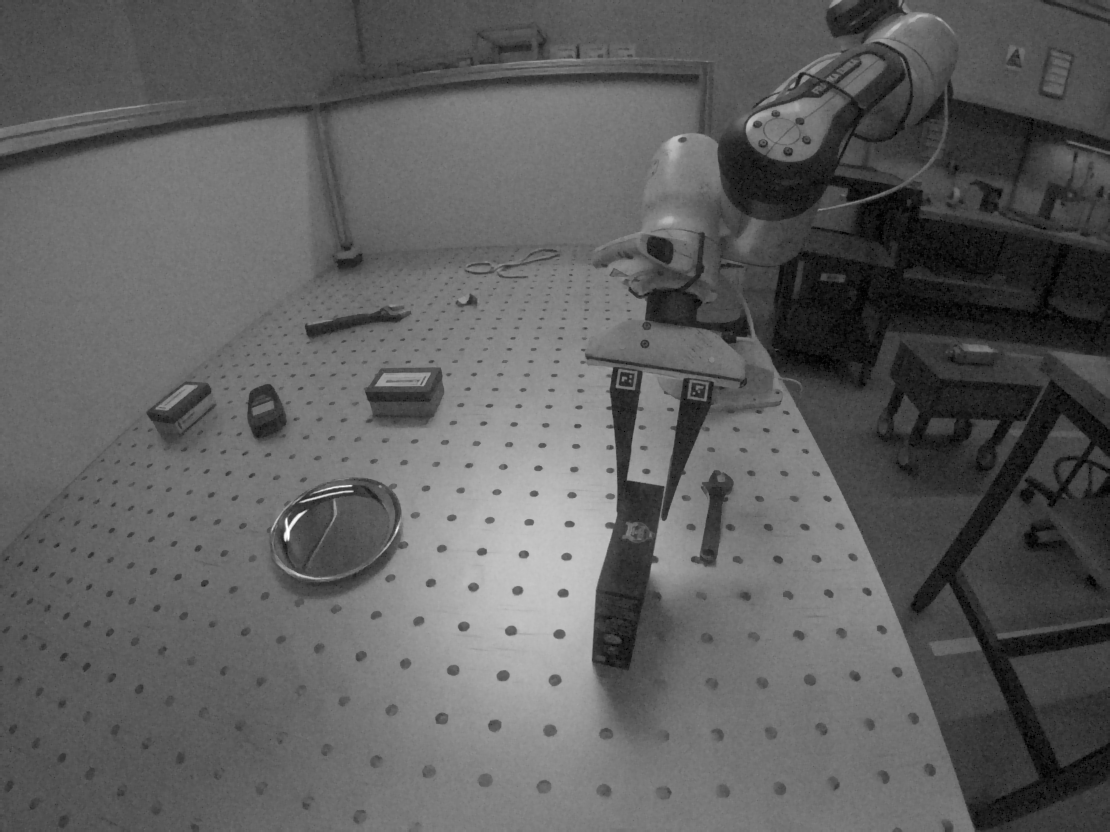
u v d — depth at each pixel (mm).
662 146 457
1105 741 774
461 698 410
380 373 816
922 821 271
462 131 1396
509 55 2658
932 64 361
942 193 2730
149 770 324
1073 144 2261
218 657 433
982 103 2128
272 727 376
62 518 603
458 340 1017
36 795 280
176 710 378
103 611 466
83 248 668
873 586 471
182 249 924
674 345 441
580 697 408
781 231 391
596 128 1356
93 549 549
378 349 1007
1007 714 920
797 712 372
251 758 349
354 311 1204
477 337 1024
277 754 355
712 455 676
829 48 2349
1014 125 2320
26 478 583
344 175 1504
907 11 411
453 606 495
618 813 320
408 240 1635
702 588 497
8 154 487
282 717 386
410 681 424
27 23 777
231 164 1039
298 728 378
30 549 541
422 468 683
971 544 1040
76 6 897
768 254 437
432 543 569
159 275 866
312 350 1030
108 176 693
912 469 1767
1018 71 2106
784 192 336
